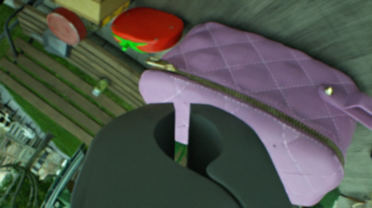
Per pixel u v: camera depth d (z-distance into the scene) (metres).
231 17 0.210
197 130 0.114
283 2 0.155
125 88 1.279
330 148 0.163
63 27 0.198
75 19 0.187
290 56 0.196
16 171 11.815
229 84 0.193
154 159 0.076
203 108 0.121
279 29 0.191
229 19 0.215
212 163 0.076
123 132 0.088
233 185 0.069
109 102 1.422
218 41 0.212
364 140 0.250
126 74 1.110
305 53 0.201
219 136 0.090
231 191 0.068
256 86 0.190
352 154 0.291
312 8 0.142
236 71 0.198
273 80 0.191
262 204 0.065
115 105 1.437
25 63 1.167
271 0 0.160
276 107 0.180
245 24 0.210
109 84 1.352
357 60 0.161
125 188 0.067
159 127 0.100
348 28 0.136
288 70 0.189
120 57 1.674
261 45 0.203
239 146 0.084
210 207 0.063
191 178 0.071
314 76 0.185
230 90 0.191
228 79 0.195
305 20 0.161
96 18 0.145
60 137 10.884
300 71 0.188
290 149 0.180
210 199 0.065
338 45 0.162
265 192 0.068
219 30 0.216
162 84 0.206
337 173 0.172
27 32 1.061
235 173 0.073
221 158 0.078
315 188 0.203
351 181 0.346
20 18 0.891
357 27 0.128
